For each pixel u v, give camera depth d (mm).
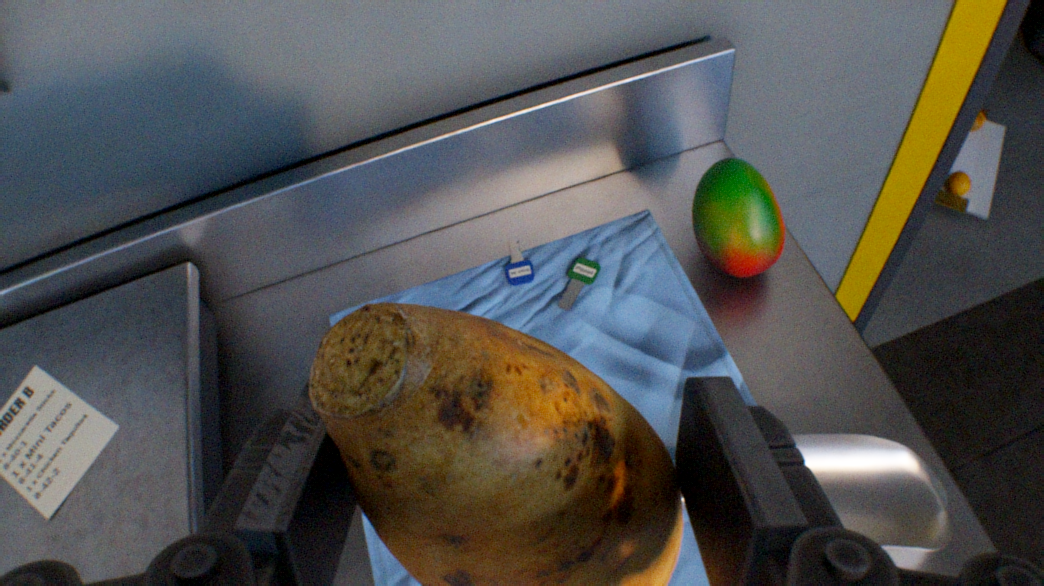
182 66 427
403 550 91
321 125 501
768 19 542
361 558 422
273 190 488
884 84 649
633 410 108
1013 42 1902
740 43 555
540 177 559
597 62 530
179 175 495
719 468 90
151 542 372
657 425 445
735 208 449
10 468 413
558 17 486
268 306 554
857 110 670
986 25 613
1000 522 1150
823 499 84
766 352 464
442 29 467
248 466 92
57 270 479
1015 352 1337
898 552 374
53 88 407
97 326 475
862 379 441
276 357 523
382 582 411
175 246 498
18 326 488
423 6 448
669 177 571
